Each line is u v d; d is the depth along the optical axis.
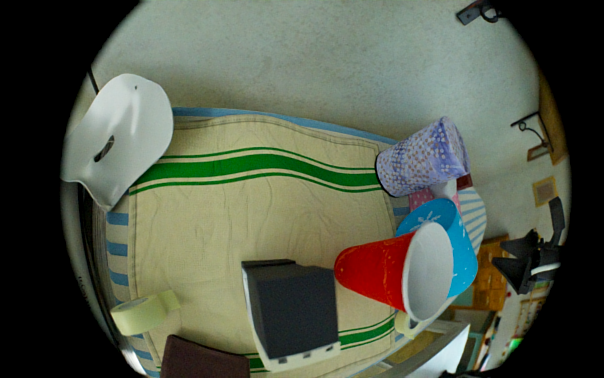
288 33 0.162
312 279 0.094
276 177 0.196
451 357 0.285
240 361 0.107
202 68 0.182
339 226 0.216
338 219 0.217
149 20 0.076
